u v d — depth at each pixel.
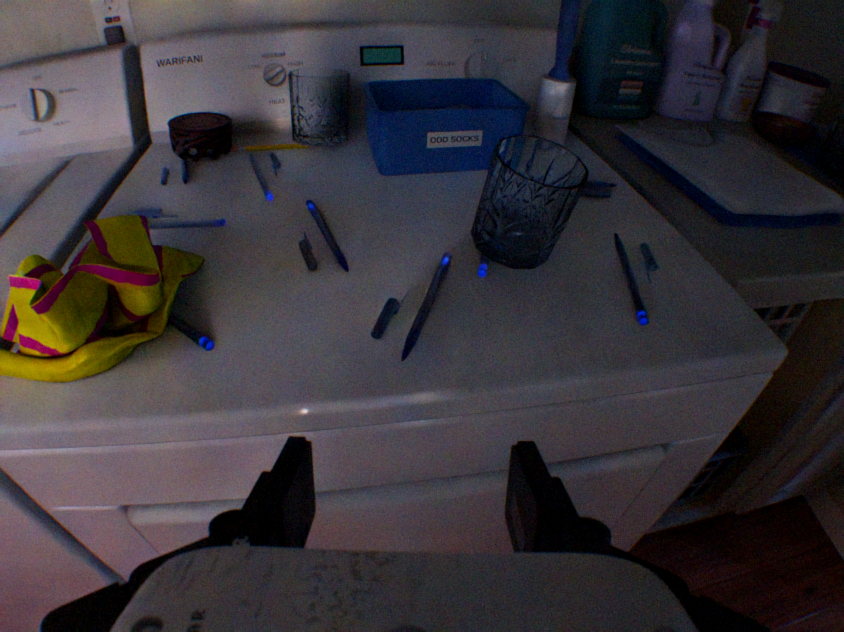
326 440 0.347
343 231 0.491
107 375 0.337
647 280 0.438
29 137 0.645
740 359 0.363
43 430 0.300
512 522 0.147
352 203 0.537
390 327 0.383
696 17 0.733
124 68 0.641
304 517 0.143
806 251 0.505
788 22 0.848
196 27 0.749
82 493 0.358
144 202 0.543
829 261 0.491
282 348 0.363
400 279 0.431
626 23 0.701
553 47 0.715
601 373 0.349
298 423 0.329
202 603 0.070
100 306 0.320
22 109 0.613
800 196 0.547
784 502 1.192
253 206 0.531
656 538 1.139
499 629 0.067
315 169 0.607
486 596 0.074
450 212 0.525
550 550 0.112
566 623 0.068
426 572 0.079
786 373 0.848
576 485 0.436
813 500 1.162
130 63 0.661
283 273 0.435
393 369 0.349
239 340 0.369
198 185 0.575
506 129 0.573
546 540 0.115
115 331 0.369
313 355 0.358
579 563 0.081
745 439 0.927
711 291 0.428
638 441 0.422
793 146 0.793
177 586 0.073
